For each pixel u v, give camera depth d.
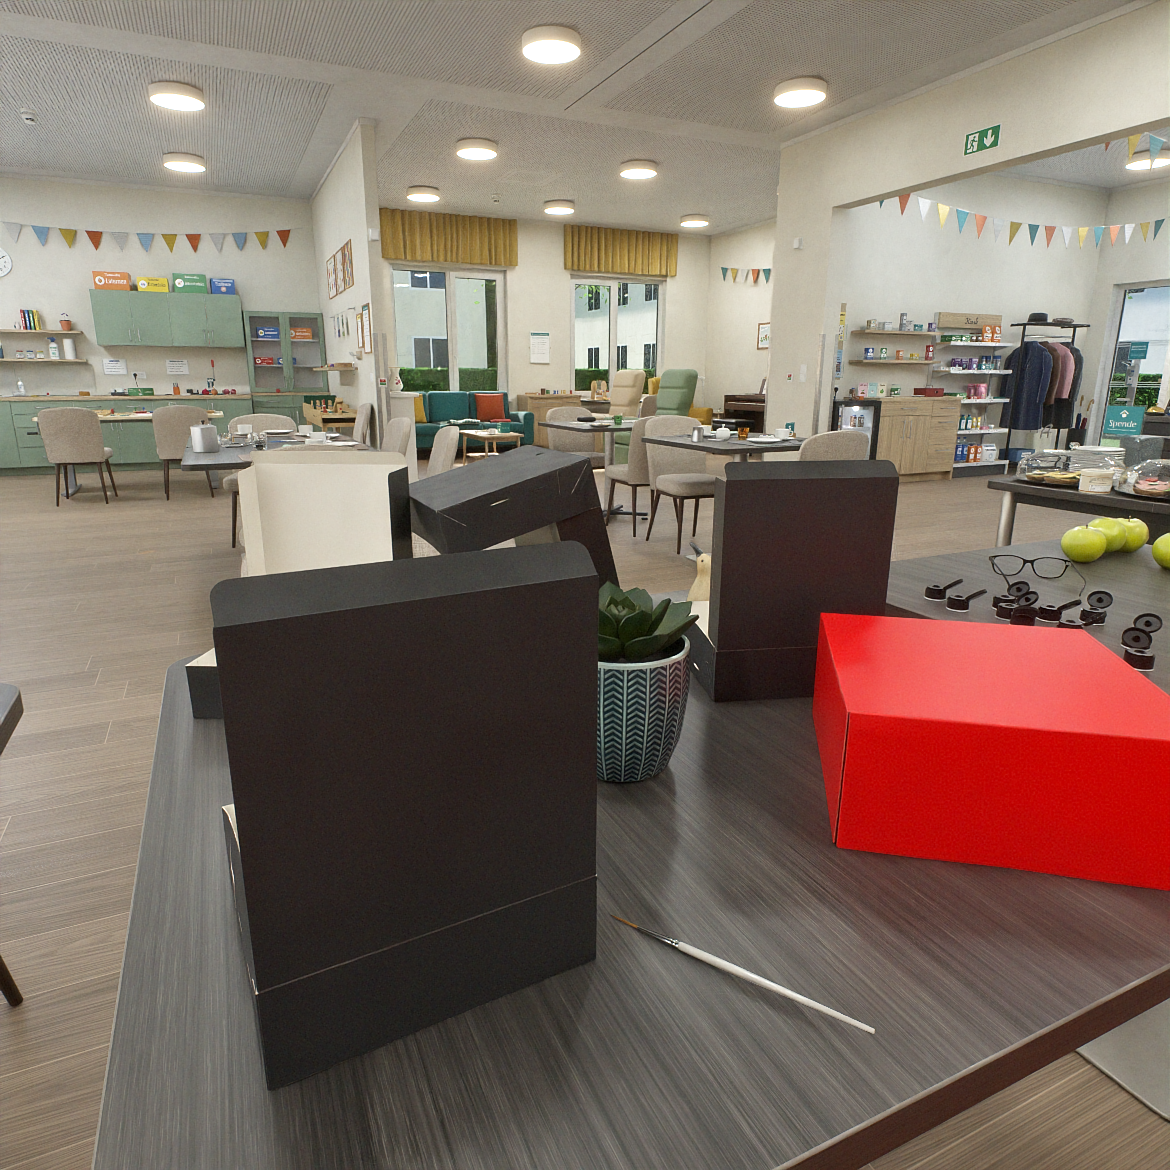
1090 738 0.556
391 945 0.424
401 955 0.429
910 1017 0.457
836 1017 0.448
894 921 0.538
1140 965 0.498
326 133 7.141
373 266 7.015
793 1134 0.387
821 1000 0.470
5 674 2.960
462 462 10.165
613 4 4.651
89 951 1.539
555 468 0.929
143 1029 0.449
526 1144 0.382
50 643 3.302
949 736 0.577
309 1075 0.418
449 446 3.932
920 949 0.512
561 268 11.444
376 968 0.423
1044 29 4.982
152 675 2.952
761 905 0.554
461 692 0.410
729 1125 0.391
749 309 11.677
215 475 8.044
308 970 0.403
